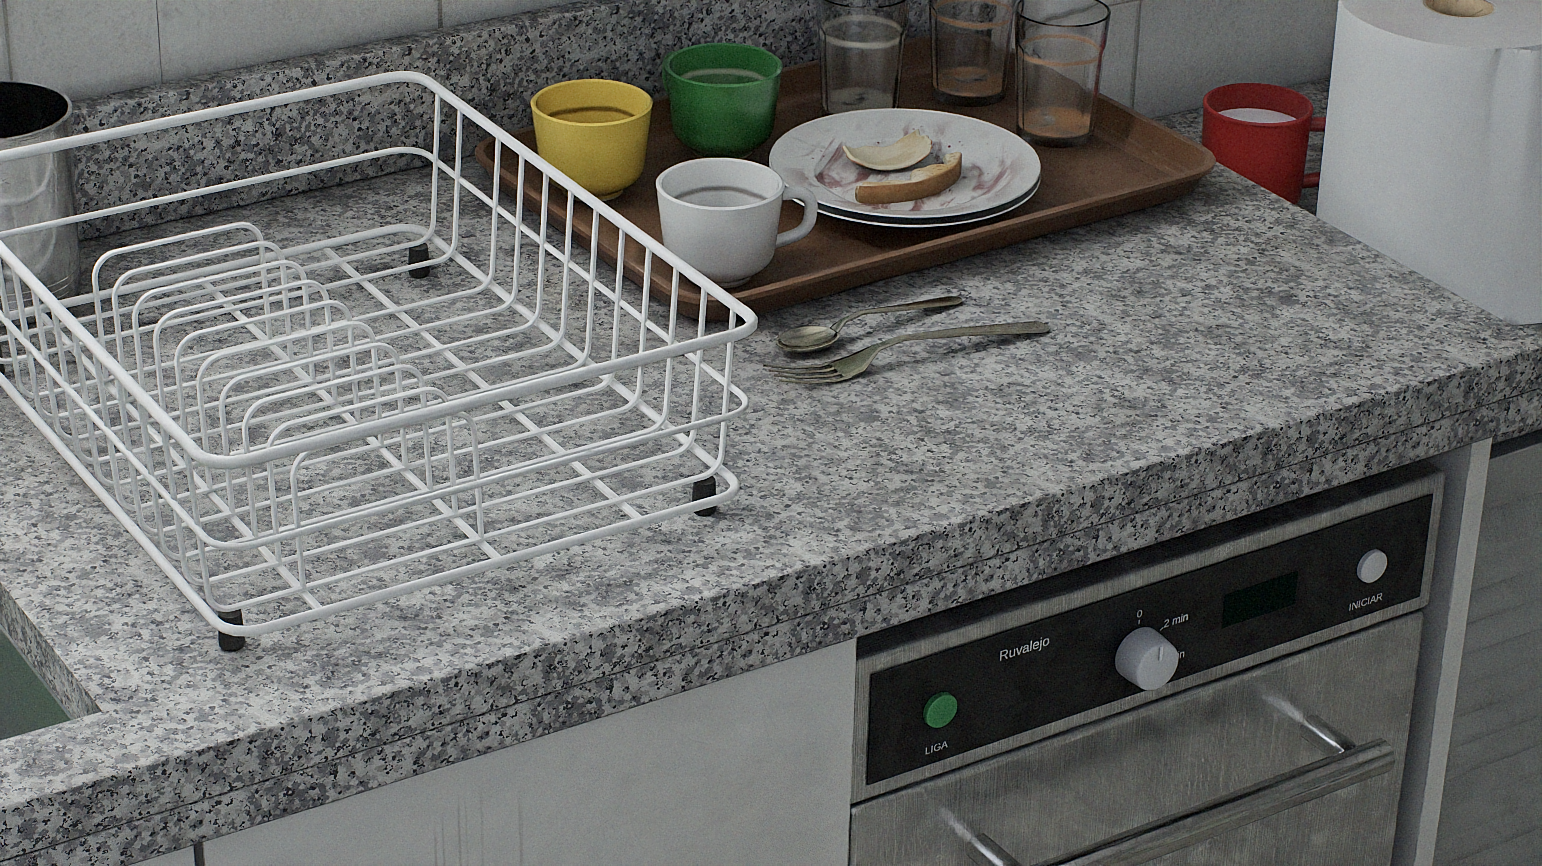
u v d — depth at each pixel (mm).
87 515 1775
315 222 2120
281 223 2118
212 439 1855
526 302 2020
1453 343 1994
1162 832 1965
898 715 1881
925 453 1856
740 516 1787
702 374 1938
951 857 1958
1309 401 1922
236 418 1878
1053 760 1971
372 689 1626
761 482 1822
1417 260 2229
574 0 2240
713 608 1716
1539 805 2380
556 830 1745
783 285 1994
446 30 2180
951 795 1935
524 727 1680
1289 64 2631
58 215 1963
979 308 2025
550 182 2142
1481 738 2311
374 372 1717
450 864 1715
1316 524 2011
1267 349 1982
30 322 1978
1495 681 2288
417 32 2183
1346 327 2011
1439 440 1977
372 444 1803
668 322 1999
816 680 1802
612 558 1745
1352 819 2154
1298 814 2121
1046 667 1931
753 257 2015
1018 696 1928
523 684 1668
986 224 2132
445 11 2188
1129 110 2252
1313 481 1930
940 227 2126
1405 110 2187
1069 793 1991
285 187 2150
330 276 2048
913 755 1901
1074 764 1983
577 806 1746
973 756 1931
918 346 1976
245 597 1702
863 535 1772
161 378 1785
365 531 1765
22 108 2001
